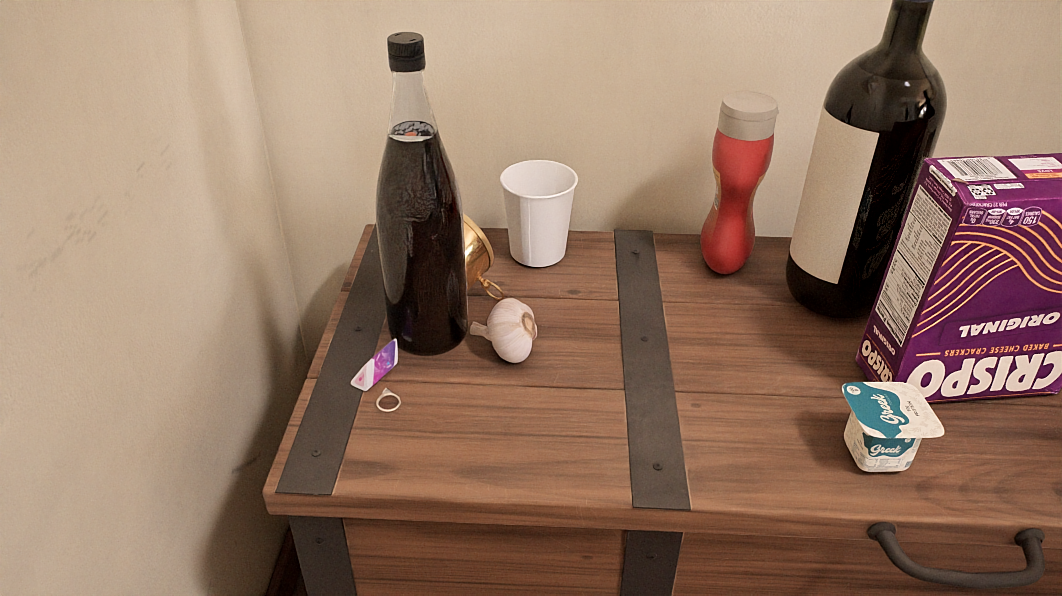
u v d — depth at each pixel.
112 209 0.640
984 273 0.627
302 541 0.689
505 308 0.741
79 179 0.595
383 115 0.932
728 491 0.644
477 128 0.936
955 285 0.635
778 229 0.995
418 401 0.721
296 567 1.093
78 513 0.608
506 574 0.707
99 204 0.621
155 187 0.707
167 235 0.731
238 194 0.889
